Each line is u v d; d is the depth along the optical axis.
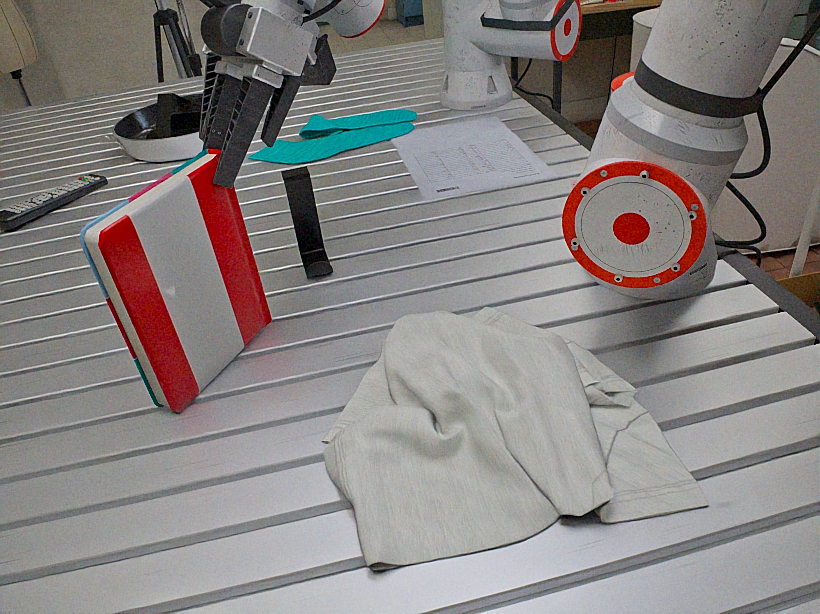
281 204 0.990
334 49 5.603
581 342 0.653
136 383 0.666
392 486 0.517
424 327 0.647
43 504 0.542
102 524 0.520
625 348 0.639
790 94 1.947
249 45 0.553
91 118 1.490
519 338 0.587
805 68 1.902
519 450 0.518
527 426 0.520
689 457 0.520
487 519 0.489
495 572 0.454
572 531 0.475
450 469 0.528
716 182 0.502
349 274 0.803
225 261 0.641
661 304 0.692
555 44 1.108
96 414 0.632
